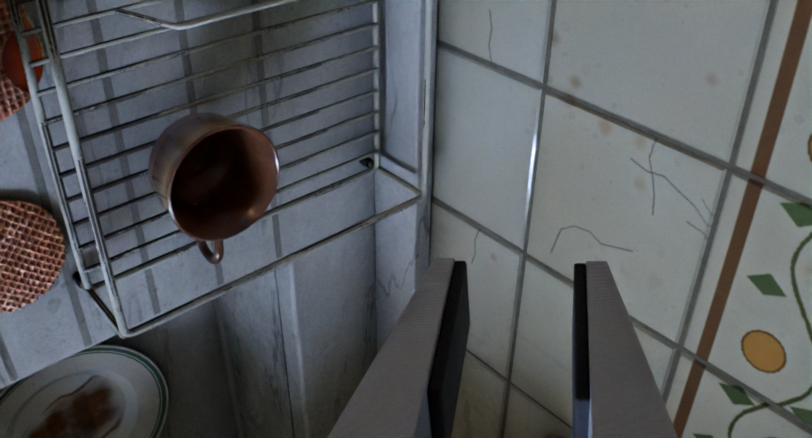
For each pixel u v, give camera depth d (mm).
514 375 707
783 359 478
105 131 493
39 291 530
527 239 627
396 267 753
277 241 676
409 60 619
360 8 624
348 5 614
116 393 839
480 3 566
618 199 535
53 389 778
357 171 706
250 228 649
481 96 604
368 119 686
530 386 694
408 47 614
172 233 565
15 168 487
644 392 99
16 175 489
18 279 513
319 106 641
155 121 543
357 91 663
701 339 524
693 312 522
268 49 582
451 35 603
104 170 532
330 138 666
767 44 411
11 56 448
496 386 737
